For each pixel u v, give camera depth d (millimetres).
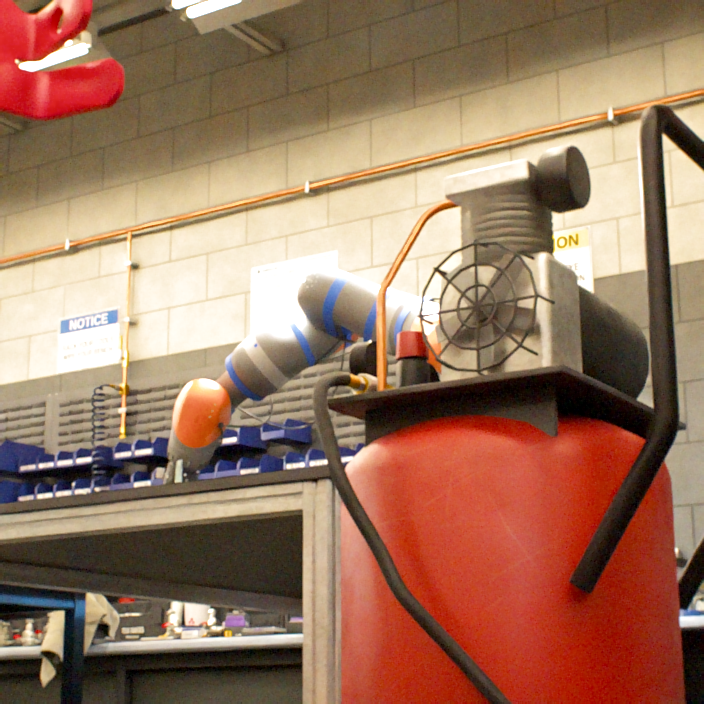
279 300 5785
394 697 1385
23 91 1107
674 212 4936
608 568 1382
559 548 1370
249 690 4837
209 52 6282
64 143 6664
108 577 3567
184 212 6168
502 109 5401
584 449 1405
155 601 5514
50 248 6490
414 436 1447
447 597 1372
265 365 3236
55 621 4989
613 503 1340
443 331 1465
